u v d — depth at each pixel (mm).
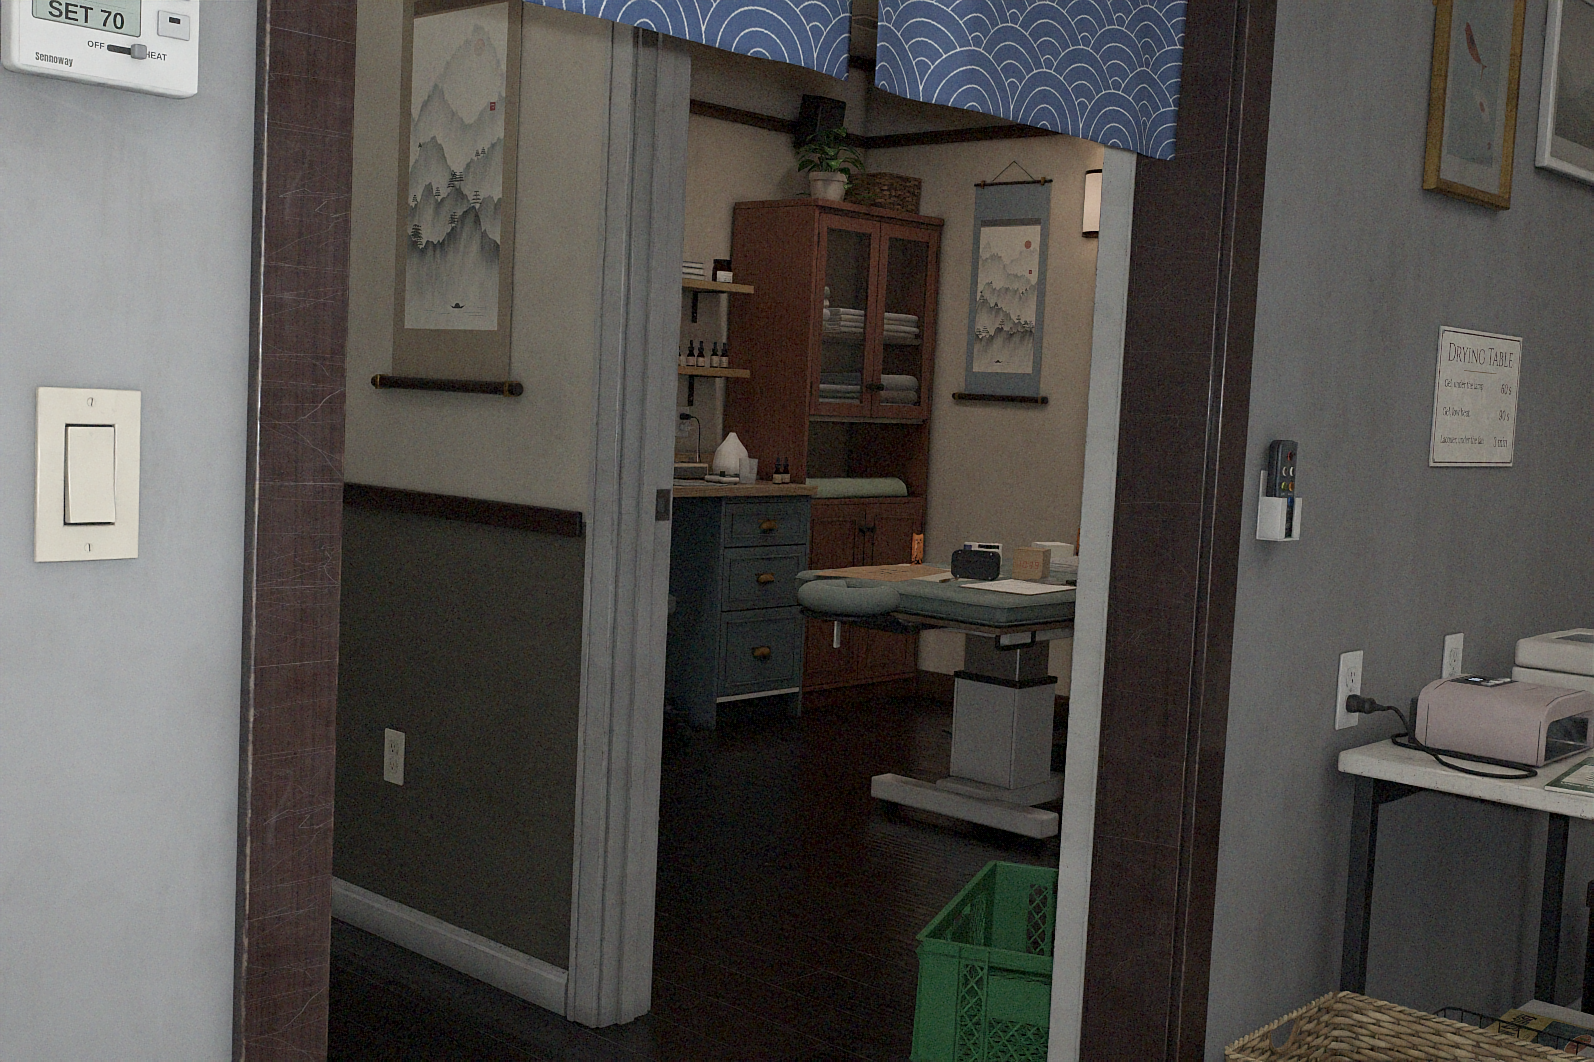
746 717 6457
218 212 1212
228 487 1237
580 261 3309
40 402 1128
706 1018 3404
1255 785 2418
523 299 3428
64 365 1143
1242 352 2250
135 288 1173
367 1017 3321
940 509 7107
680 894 4224
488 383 3472
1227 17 2197
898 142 7190
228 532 1240
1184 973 2285
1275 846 2479
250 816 1255
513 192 3433
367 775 3839
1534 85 2926
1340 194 2446
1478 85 2739
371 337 3786
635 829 3328
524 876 3471
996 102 1937
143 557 1195
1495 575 2994
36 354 1129
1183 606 2261
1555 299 3084
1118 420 2489
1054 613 4648
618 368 3220
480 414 3531
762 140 6882
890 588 4566
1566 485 3208
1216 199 2214
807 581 4929
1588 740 2661
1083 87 2065
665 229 3247
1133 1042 2328
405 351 3693
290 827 1280
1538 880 3287
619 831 3314
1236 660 2345
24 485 1131
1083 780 2550
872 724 6523
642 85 3190
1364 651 2637
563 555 3365
